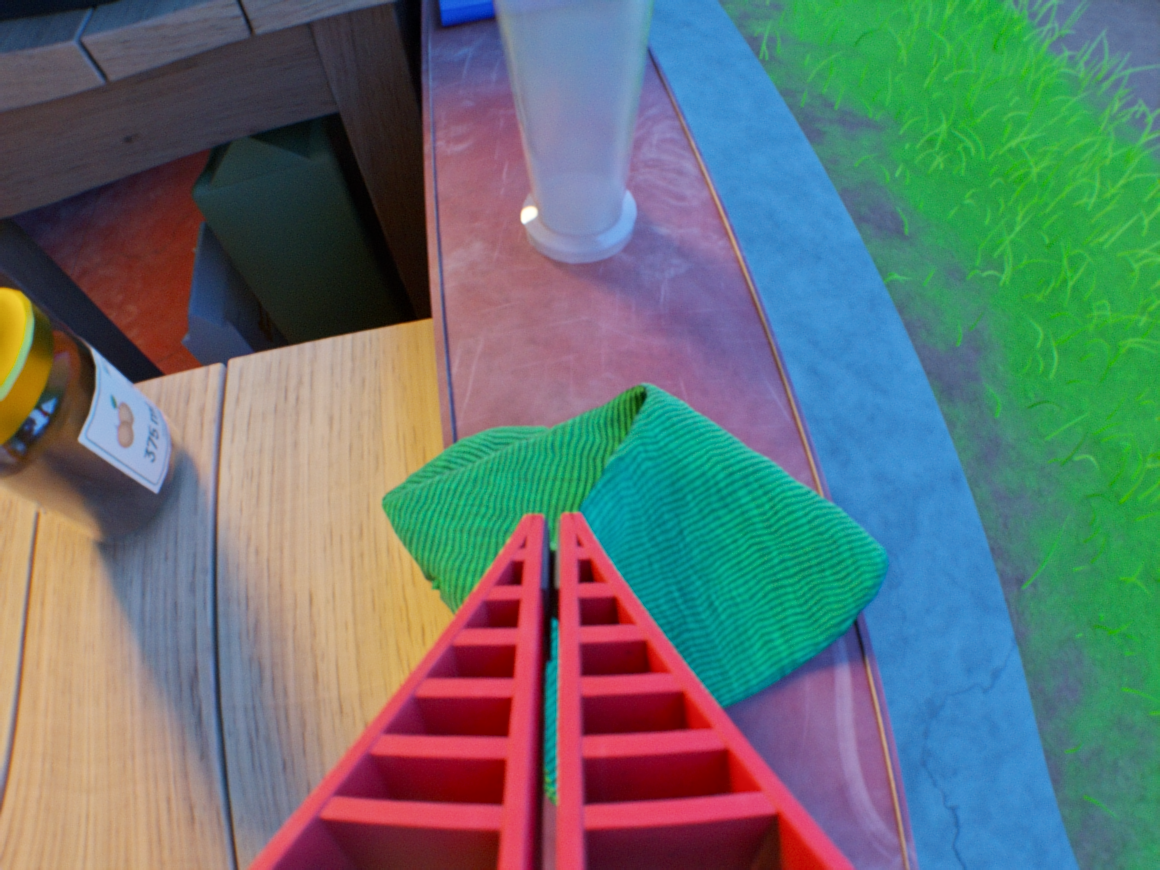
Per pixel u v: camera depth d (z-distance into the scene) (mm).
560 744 84
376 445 286
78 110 361
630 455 182
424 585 260
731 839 75
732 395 214
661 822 72
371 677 244
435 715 95
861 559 176
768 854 76
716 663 176
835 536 179
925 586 1015
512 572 124
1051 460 1097
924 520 1063
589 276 236
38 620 252
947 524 1058
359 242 602
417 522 189
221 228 540
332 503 275
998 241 1329
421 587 259
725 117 1497
